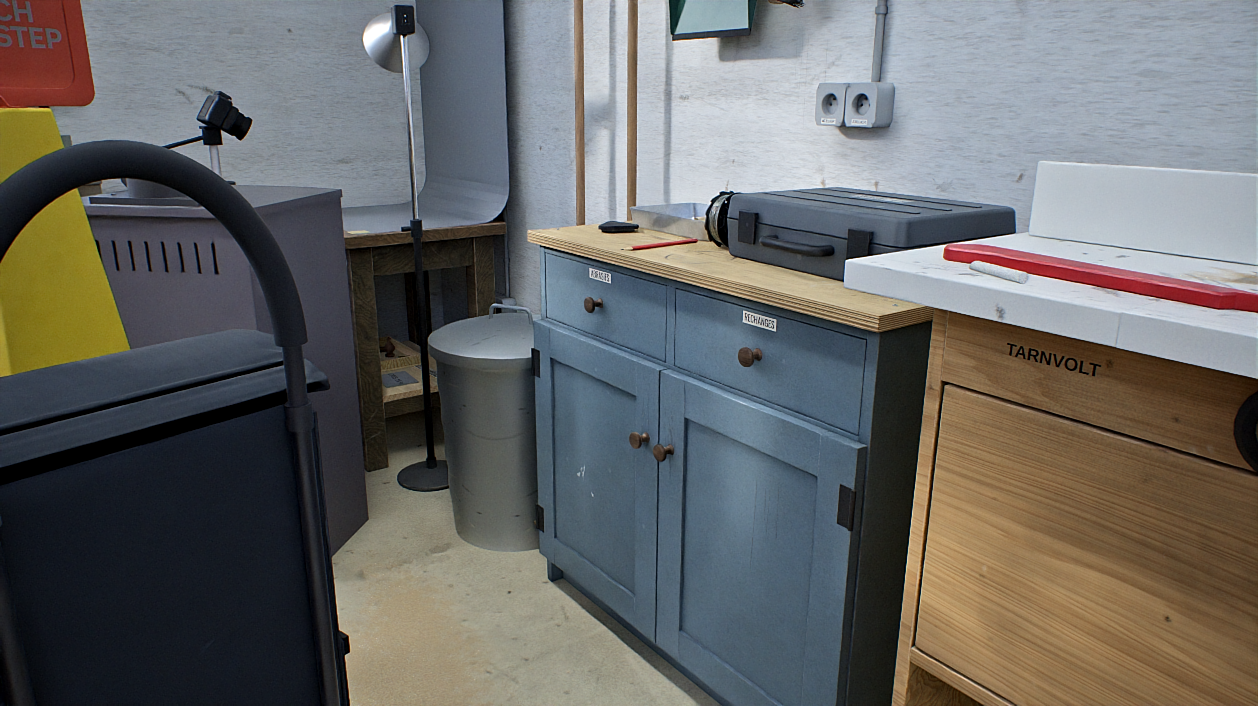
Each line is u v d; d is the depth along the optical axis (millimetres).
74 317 1169
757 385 1327
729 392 1376
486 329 2052
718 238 1542
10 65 1123
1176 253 940
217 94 2328
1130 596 784
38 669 730
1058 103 1316
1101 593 805
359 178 2983
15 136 1097
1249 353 625
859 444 1172
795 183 1766
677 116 2024
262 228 785
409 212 2801
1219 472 708
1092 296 743
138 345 1790
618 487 1665
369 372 2489
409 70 2212
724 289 1320
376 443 2553
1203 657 742
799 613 1313
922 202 1369
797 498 1276
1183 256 937
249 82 2711
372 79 2932
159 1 2522
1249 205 878
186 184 727
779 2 1632
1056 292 758
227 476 834
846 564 1209
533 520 2101
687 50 1959
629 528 1658
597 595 1785
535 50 2468
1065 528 823
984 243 1014
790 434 1256
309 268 1916
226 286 1720
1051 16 1304
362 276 2412
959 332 880
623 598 1705
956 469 910
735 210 1460
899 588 1297
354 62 2885
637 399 1553
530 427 2018
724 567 1442
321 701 954
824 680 1283
